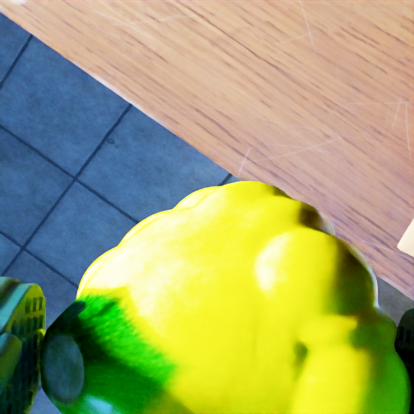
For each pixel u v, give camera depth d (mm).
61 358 134
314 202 343
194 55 334
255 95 332
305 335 121
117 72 349
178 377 121
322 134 330
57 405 132
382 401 118
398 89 313
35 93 1287
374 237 341
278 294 123
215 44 329
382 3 302
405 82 311
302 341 121
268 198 140
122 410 124
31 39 1250
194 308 124
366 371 119
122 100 1241
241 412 120
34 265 1429
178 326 124
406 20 302
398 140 321
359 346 121
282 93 328
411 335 130
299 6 312
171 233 139
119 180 1301
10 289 130
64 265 1407
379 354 121
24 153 1340
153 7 332
